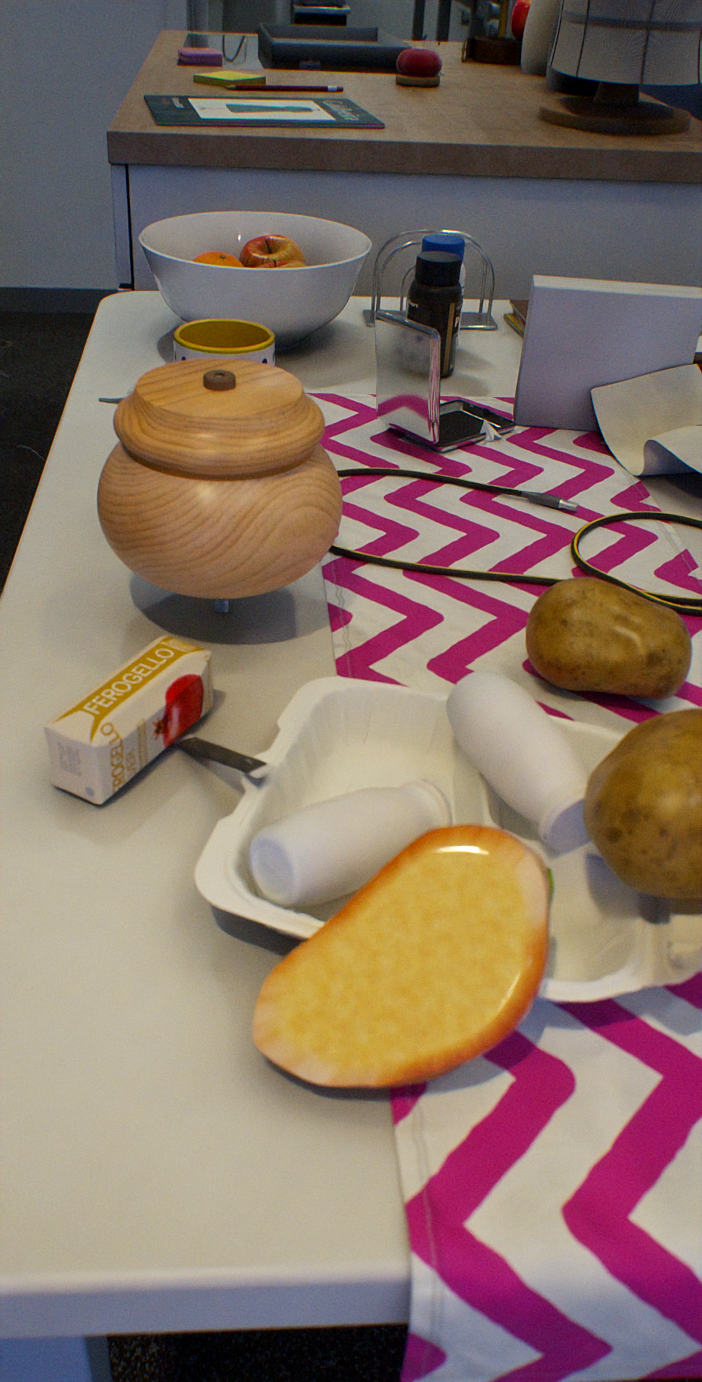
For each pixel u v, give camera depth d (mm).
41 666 690
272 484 645
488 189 1372
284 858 489
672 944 462
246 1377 1064
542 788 523
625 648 646
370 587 785
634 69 1366
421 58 1700
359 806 514
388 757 627
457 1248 400
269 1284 394
